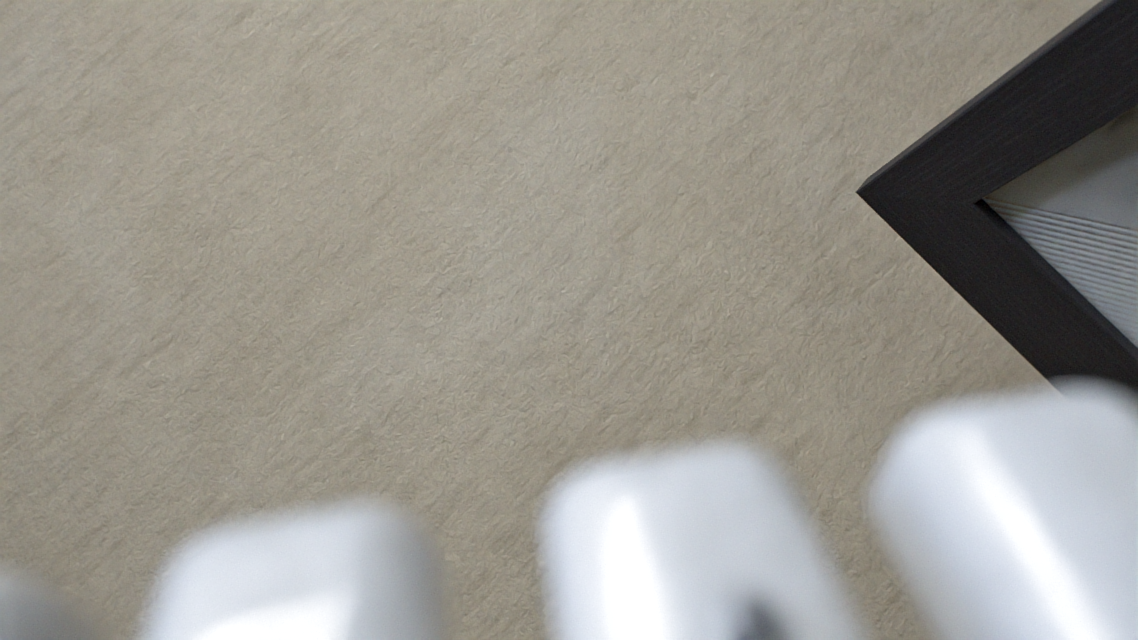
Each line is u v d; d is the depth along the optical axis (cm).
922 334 34.8
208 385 33.1
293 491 32.7
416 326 33.9
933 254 24.5
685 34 36.3
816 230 35.3
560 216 34.8
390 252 34.3
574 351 34.0
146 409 32.9
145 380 33.1
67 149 34.3
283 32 35.5
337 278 34.0
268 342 33.5
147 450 32.7
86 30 35.1
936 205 23.3
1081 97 18.9
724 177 35.4
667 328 34.3
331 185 34.6
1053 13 37.3
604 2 36.4
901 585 33.2
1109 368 22.7
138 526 32.2
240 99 35.0
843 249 35.2
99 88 34.8
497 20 36.1
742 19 36.6
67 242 33.8
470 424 33.4
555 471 33.2
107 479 32.4
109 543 32.1
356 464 32.9
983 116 20.8
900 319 34.8
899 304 34.9
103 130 34.5
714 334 34.4
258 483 32.7
